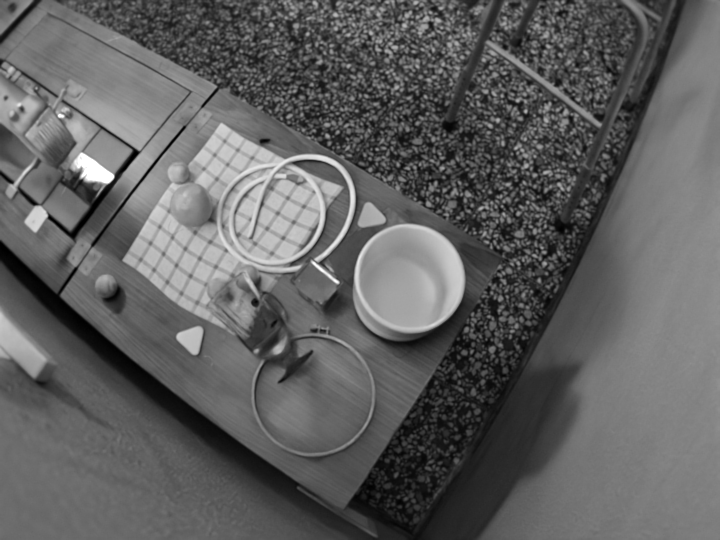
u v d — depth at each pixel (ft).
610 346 3.019
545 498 2.541
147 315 2.692
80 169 2.897
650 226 3.499
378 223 2.831
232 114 3.033
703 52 4.179
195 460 2.416
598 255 4.598
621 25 6.441
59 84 3.103
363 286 2.717
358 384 2.622
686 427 1.679
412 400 2.605
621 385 2.521
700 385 1.750
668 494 1.524
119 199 2.871
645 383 2.256
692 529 1.269
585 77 6.136
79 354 2.749
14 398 1.389
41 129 2.306
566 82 6.098
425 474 4.828
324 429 2.556
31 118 2.234
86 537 0.963
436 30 6.258
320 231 2.817
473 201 5.611
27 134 2.233
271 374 2.626
